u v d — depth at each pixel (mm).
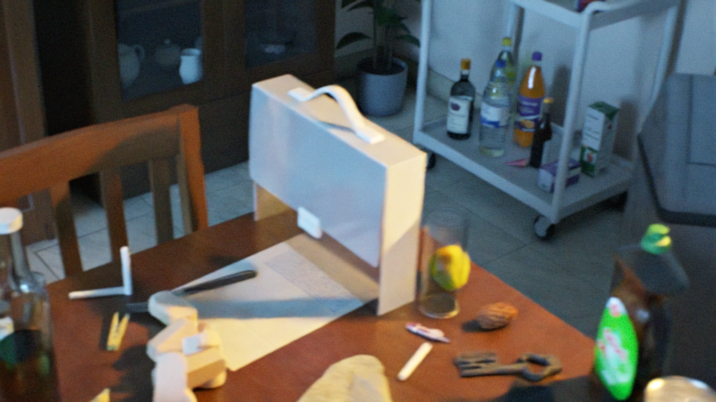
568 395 1439
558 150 3445
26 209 2985
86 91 3089
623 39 3298
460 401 1419
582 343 1539
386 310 1583
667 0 2977
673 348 2312
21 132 2871
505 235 3222
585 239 3220
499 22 3702
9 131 2845
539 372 1478
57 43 3156
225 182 3433
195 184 1841
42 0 3151
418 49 4089
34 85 2831
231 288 1621
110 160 1753
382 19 3656
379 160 1463
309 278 1653
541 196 3181
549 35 3536
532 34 3595
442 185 3472
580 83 2884
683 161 2144
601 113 3188
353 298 1611
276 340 1516
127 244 1828
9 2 2689
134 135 1754
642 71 3276
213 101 3308
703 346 2301
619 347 1371
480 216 3312
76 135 1696
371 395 1396
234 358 1477
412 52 4123
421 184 1510
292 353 1492
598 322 2859
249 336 1521
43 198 2997
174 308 1530
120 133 1739
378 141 1509
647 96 3289
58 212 1730
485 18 3751
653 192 2217
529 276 3036
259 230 1768
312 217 1622
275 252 1712
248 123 3435
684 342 2301
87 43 2981
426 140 3460
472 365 1470
